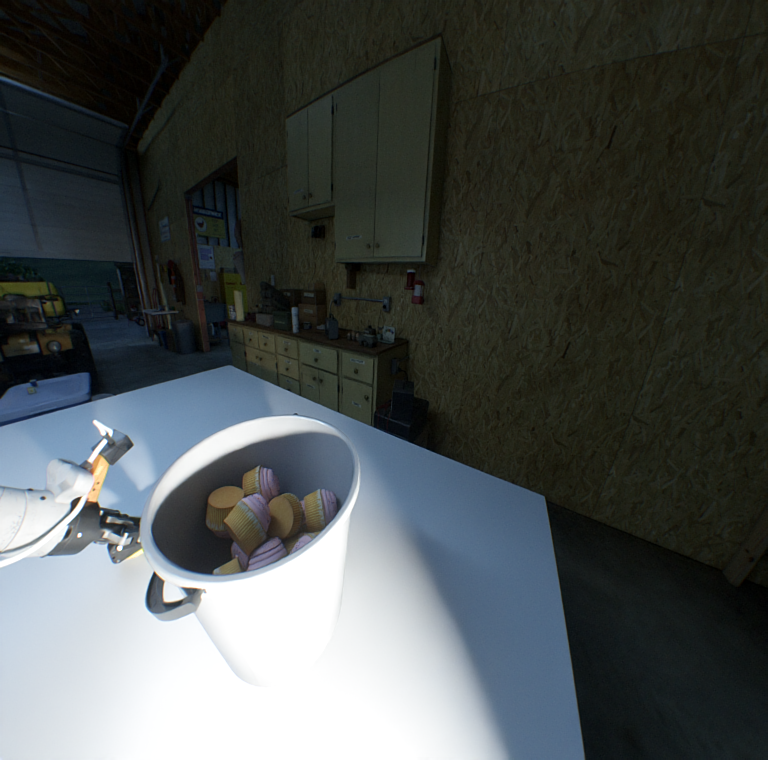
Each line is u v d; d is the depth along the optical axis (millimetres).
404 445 832
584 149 1207
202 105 3225
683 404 1190
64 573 356
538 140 1318
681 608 1051
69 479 279
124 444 350
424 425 1871
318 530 359
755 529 1067
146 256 6036
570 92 1176
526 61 1248
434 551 482
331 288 2550
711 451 1149
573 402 1534
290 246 2770
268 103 2470
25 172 3830
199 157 3572
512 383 1746
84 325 7900
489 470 1999
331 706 273
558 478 1688
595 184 1218
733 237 944
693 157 965
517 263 1551
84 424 772
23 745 196
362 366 1793
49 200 4201
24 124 3551
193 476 313
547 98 1241
